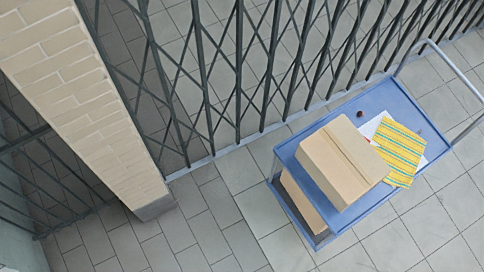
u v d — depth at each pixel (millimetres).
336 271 2402
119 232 2464
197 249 2439
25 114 2756
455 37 3092
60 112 1171
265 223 2508
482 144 2741
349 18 3126
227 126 2750
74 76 1073
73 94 1138
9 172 2454
